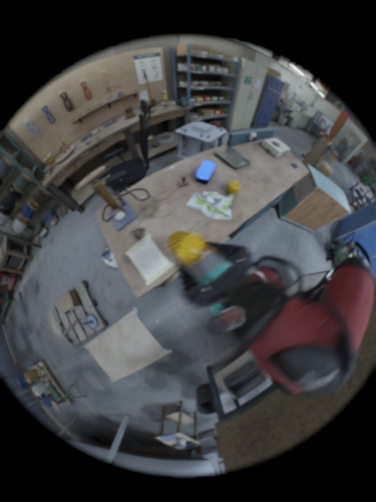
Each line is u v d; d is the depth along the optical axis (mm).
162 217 711
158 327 1401
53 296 1469
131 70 503
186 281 246
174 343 1355
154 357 1306
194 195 738
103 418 911
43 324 1341
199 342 1353
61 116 587
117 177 1091
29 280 1524
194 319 1418
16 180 618
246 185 759
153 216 714
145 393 1161
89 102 686
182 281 244
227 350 1315
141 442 746
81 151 963
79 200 1614
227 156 791
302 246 1582
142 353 1317
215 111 1625
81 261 1591
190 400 1132
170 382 1219
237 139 808
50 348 1238
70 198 1400
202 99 1277
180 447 386
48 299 1454
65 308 1199
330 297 88
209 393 992
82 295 1376
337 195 815
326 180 860
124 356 1300
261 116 1961
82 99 574
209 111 1586
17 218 944
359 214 959
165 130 1944
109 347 1323
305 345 69
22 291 1464
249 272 201
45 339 1272
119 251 673
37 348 1192
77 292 1419
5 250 888
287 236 1619
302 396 264
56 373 1103
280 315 104
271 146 785
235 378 951
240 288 131
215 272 1520
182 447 387
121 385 1181
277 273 460
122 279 1531
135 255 665
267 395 451
